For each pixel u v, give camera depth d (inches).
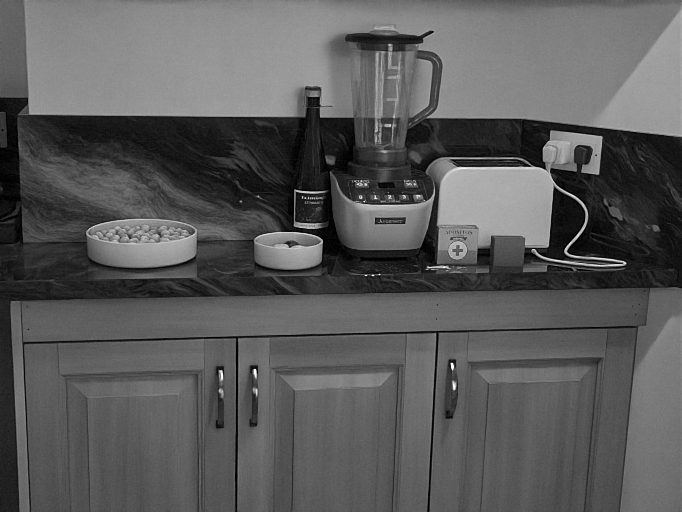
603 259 86.54
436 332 85.57
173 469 84.11
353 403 85.24
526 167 85.76
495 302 85.04
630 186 86.15
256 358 82.91
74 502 83.79
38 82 84.81
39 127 84.91
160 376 82.39
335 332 83.45
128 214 87.77
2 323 100.36
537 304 85.68
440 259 83.95
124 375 81.73
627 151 85.80
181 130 86.78
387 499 88.21
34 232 86.88
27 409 80.92
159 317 80.83
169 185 87.73
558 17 88.41
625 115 86.21
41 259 82.24
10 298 76.65
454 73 90.11
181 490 84.82
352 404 85.24
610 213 87.65
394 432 86.83
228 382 83.02
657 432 89.30
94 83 85.52
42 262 81.41
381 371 85.31
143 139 86.46
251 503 85.89
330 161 89.44
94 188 86.79
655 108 84.55
